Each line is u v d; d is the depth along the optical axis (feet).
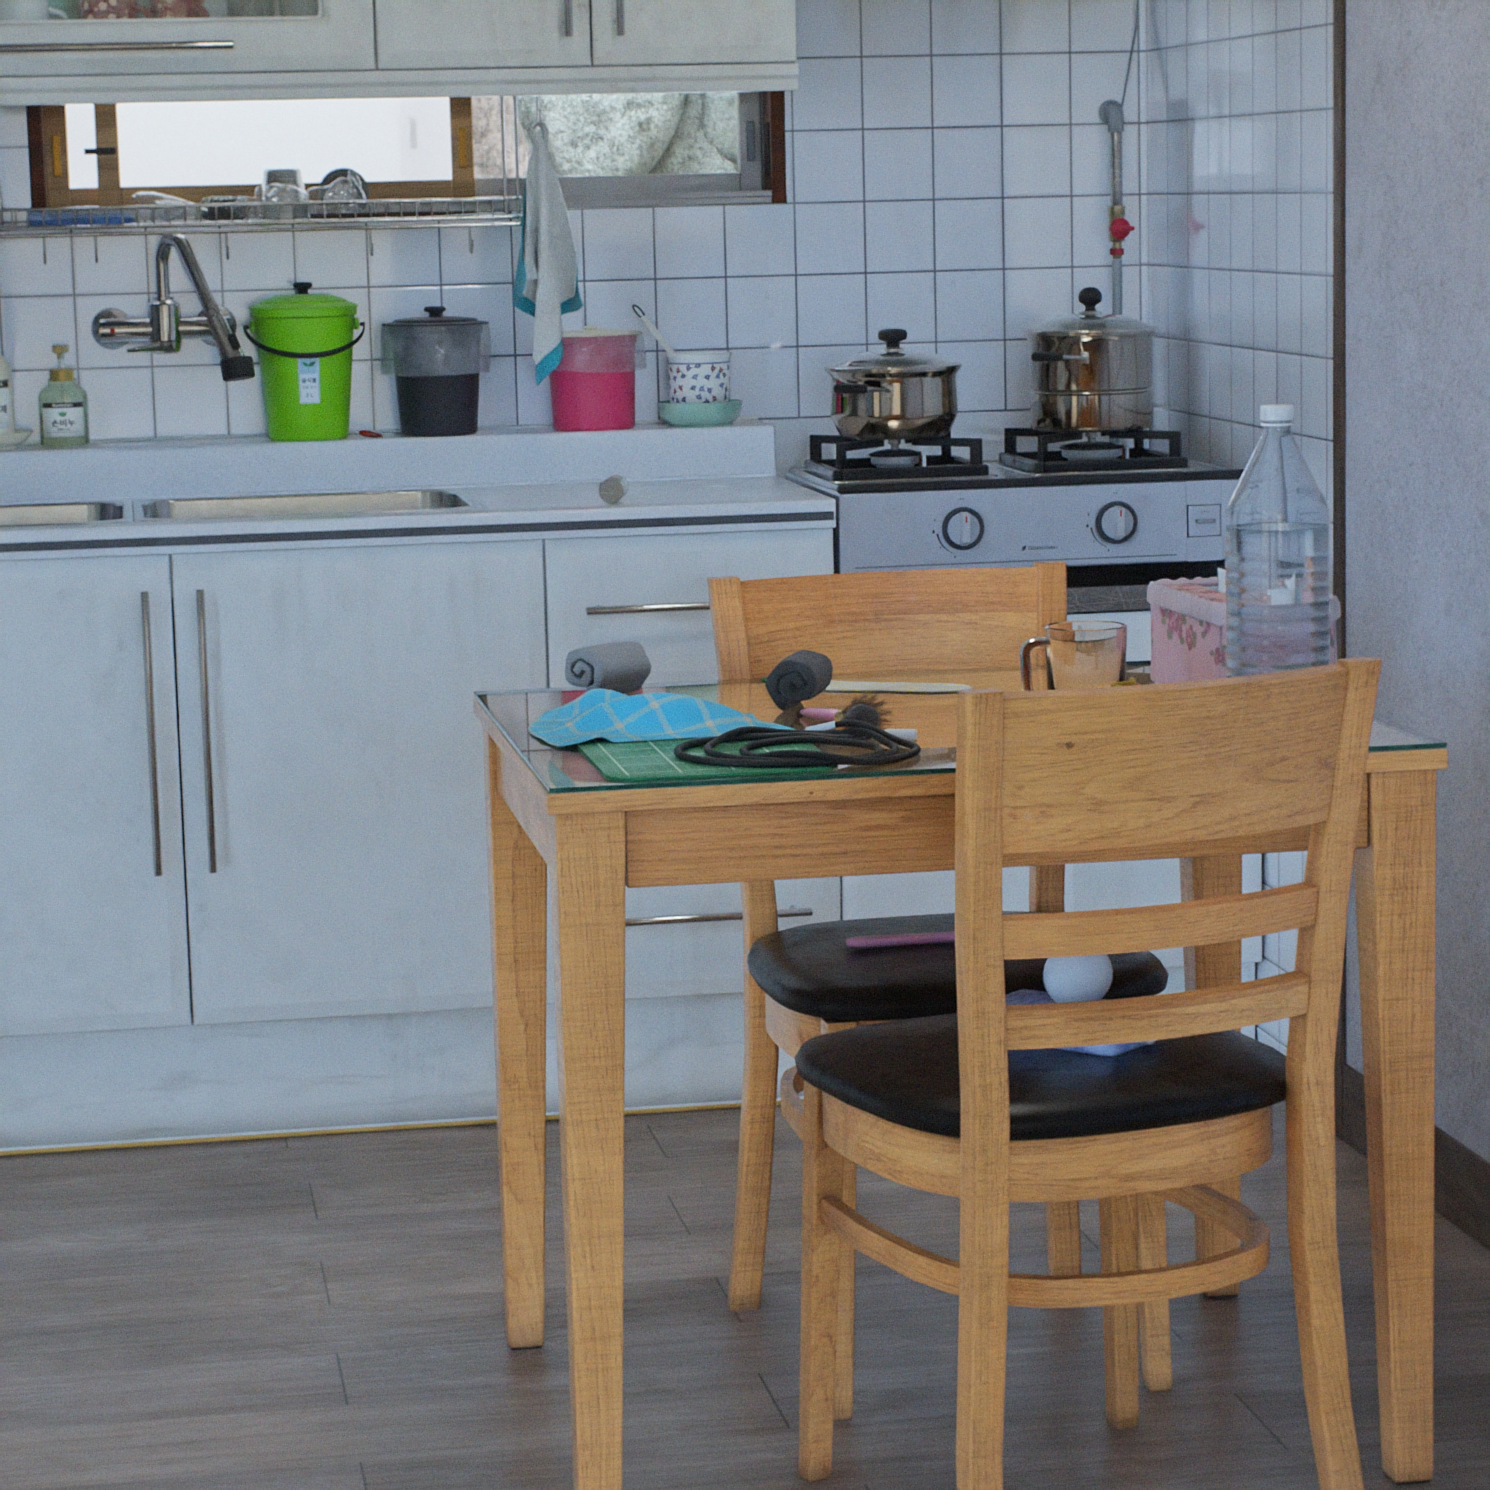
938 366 17.384
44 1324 14.229
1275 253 16.841
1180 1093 11.250
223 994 16.679
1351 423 15.922
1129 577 17.440
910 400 17.370
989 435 18.844
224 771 16.540
